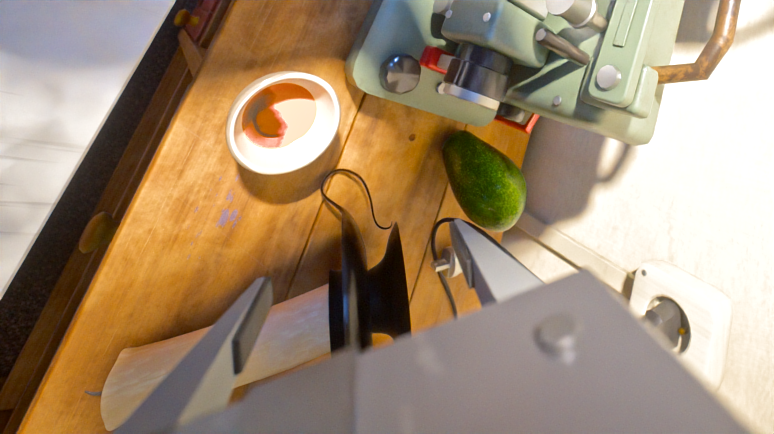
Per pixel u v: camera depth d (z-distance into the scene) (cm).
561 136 52.3
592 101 25.4
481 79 27.3
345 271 28.2
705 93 41.8
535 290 6.6
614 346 5.2
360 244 31.6
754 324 32.4
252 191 32.7
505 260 11.6
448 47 39.8
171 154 29.3
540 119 55.8
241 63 32.1
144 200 28.4
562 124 52.9
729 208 36.5
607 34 25.2
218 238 31.3
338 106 31.8
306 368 5.5
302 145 31.8
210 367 8.9
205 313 30.8
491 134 49.5
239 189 32.1
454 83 27.5
